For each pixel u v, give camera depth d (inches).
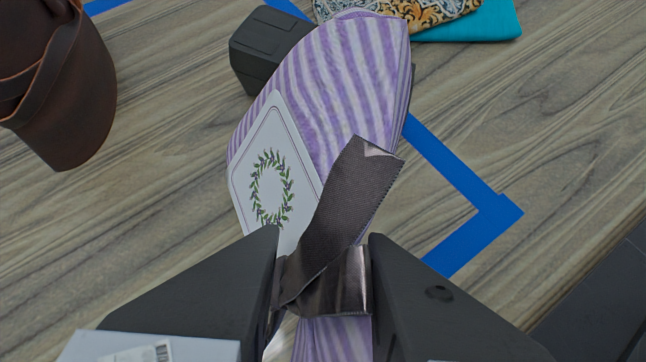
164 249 12.61
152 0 18.20
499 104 15.67
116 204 13.32
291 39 13.57
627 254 11.72
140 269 12.29
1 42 10.24
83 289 11.97
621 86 16.24
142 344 2.20
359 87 5.10
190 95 15.60
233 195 6.46
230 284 3.40
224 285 3.38
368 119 4.98
